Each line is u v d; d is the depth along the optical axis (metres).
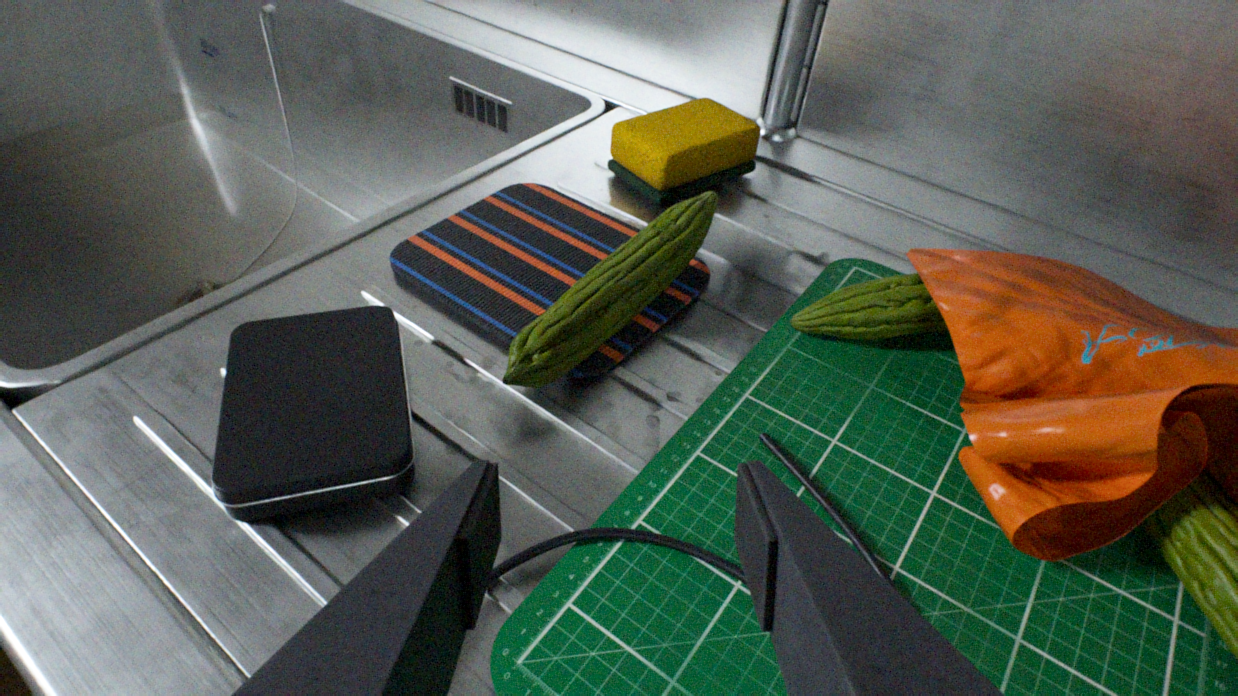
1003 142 0.516
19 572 0.290
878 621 0.099
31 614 0.277
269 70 0.978
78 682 0.260
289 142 1.006
